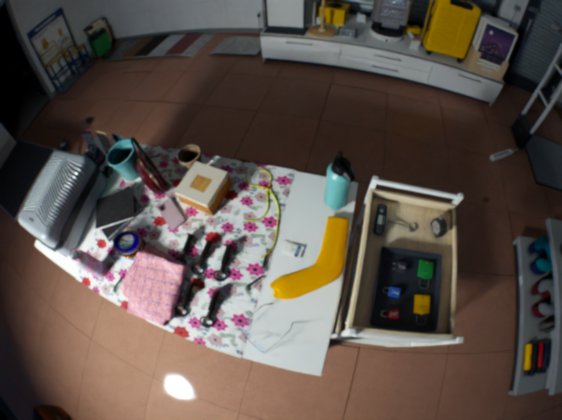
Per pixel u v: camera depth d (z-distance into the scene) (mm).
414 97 2721
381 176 2127
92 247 950
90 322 1341
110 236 965
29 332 1126
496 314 1484
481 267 1695
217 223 1058
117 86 2879
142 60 3225
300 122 2436
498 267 1686
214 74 2890
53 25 2348
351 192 1156
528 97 3016
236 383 1268
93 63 3352
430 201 1028
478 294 1582
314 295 914
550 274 1465
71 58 2859
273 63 3002
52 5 2140
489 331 1419
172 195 1122
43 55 2392
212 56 3139
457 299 1573
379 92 2732
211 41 3401
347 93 2696
